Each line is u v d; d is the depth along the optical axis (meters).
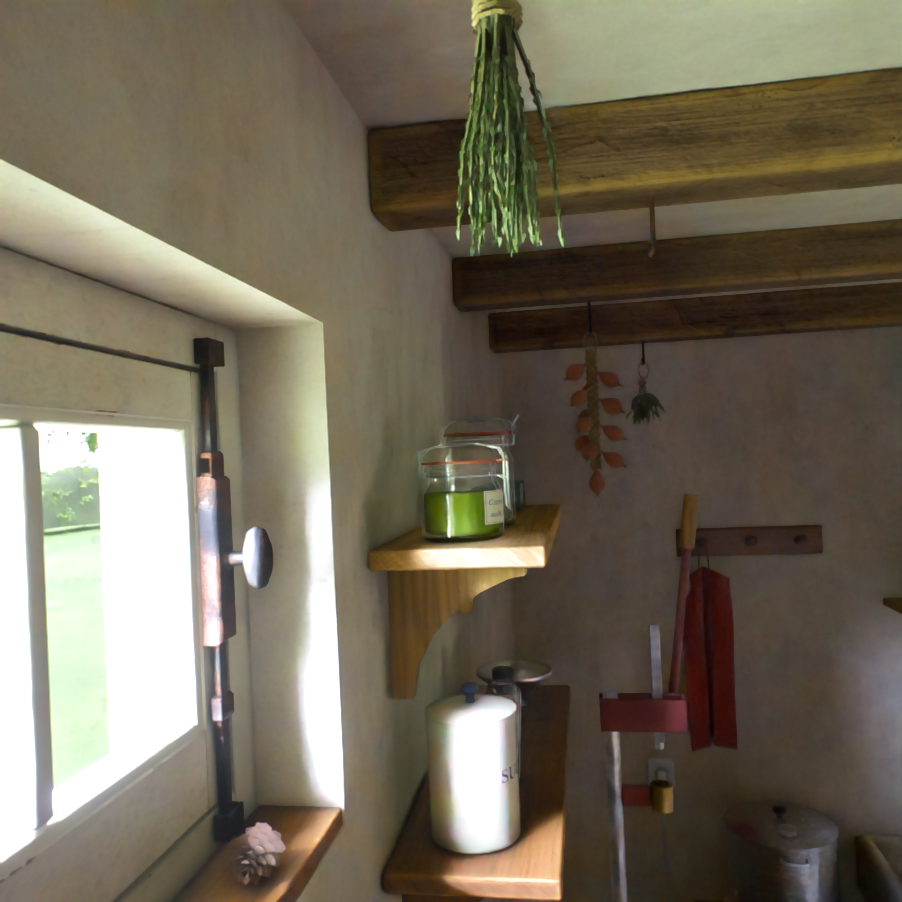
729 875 2.278
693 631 2.474
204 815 0.688
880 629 2.460
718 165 0.909
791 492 2.504
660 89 0.912
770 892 2.138
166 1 0.498
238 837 0.646
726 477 2.536
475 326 1.977
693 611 2.474
